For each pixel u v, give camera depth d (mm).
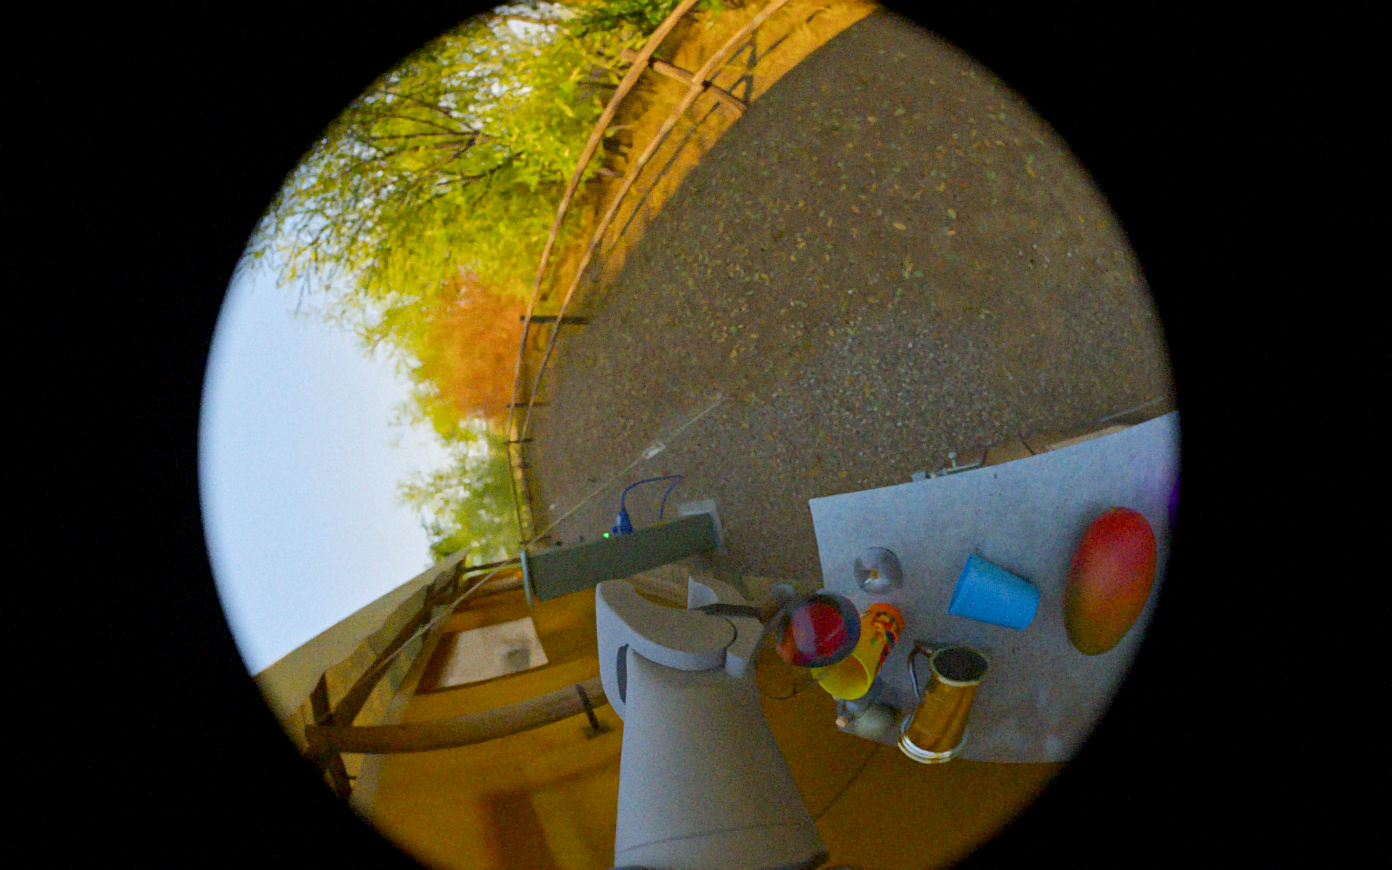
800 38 578
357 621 696
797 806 50
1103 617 72
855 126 723
